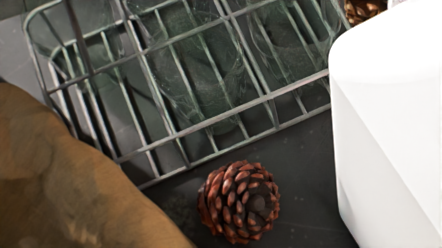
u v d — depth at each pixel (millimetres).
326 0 613
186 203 535
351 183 416
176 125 563
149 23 606
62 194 464
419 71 293
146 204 461
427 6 305
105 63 590
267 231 524
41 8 546
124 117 567
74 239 469
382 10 555
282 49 592
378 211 386
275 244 519
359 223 459
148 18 609
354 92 321
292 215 529
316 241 520
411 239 348
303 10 609
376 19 330
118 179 459
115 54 593
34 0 1583
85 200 457
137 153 491
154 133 561
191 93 572
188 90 574
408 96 299
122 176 464
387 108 308
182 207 533
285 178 542
